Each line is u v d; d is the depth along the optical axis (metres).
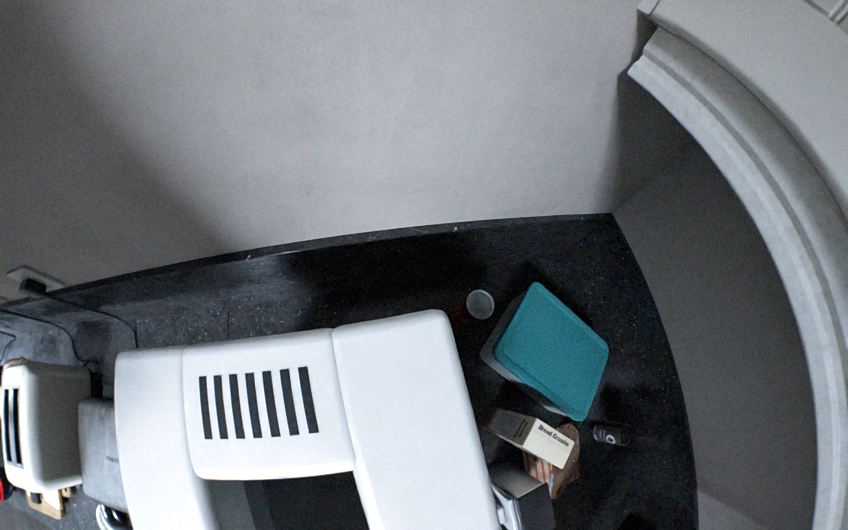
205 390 0.102
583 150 0.240
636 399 0.390
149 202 0.147
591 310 0.536
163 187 0.142
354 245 0.313
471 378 0.446
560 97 0.166
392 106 0.157
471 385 0.439
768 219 0.058
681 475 0.237
